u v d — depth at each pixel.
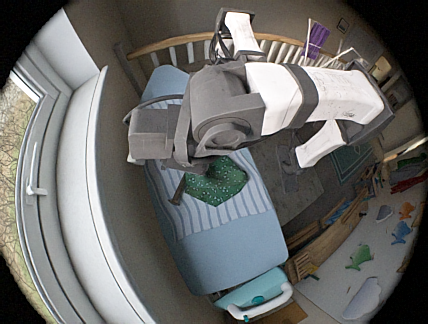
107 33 0.319
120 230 0.272
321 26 0.333
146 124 0.130
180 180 0.435
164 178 0.437
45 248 0.110
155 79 0.562
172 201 0.380
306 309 0.394
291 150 0.372
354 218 0.812
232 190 0.416
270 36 0.622
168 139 0.134
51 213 0.165
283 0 0.484
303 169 0.355
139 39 0.892
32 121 0.126
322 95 0.077
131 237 0.305
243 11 0.171
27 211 0.092
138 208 0.420
